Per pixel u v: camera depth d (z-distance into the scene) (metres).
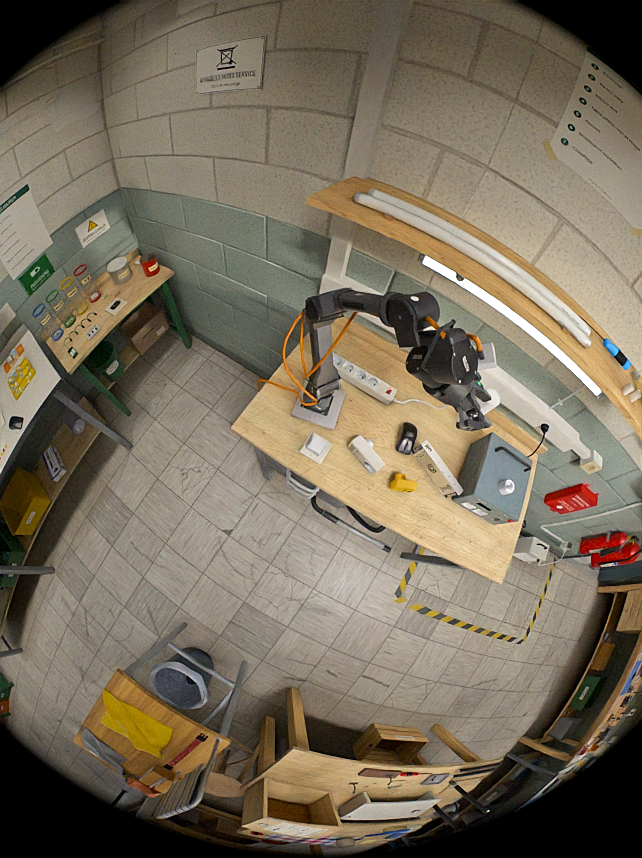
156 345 2.024
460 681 1.168
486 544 0.815
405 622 1.396
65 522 1.343
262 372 1.931
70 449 1.403
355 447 0.862
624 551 0.854
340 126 0.481
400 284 0.830
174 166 0.789
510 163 0.356
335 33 0.216
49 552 1.207
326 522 1.643
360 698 1.122
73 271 1.083
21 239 0.639
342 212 0.475
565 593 1.462
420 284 0.790
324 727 0.986
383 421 0.972
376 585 1.498
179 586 1.348
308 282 1.040
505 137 0.310
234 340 1.776
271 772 0.398
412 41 0.187
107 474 1.558
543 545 1.391
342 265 0.849
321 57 0.299
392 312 0.390
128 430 1.711
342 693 1.138
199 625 1.257
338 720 1.023
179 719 0.447
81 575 1.214
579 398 0.692
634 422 0.364
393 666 1.247
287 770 0.415
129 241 1.338
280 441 0.900
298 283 1.072
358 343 1.104
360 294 0.484
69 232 0.904
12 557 0.868
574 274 0.453
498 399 0.824
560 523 1.246
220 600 1.354
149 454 1.668
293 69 0.349
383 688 1.163
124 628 1.129
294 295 1.142
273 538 1.564
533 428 0.931
